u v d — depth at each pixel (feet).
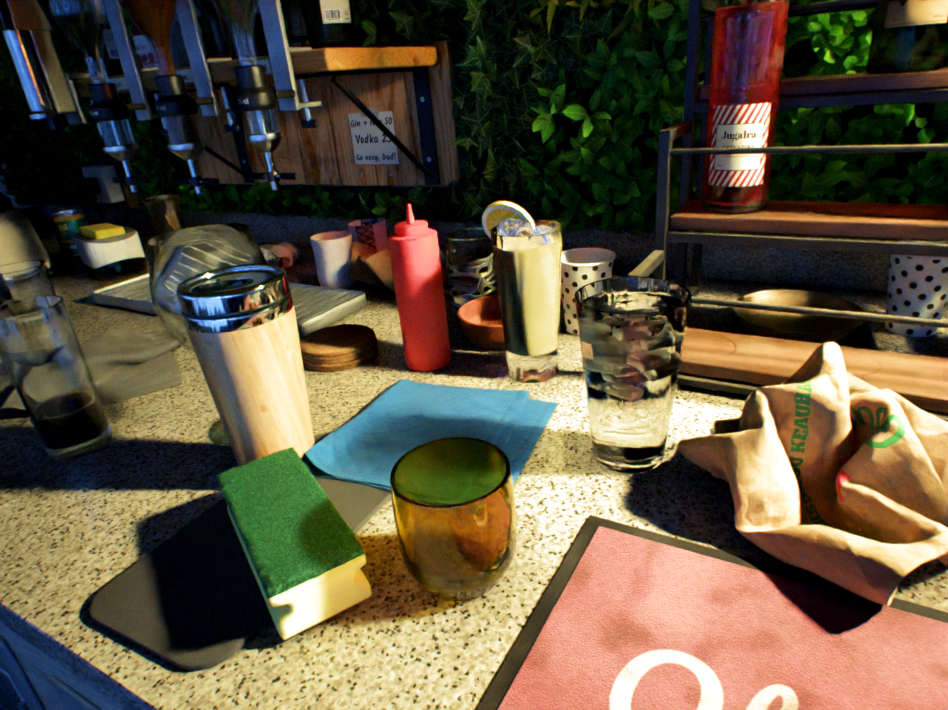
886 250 1.901
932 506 1.308
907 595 1.237
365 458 1.798
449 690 1.124
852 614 1.194
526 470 1.728
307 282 3.600
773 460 1.396
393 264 2.230
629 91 2.833
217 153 4.178
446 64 3.345
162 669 1.215
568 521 1.519
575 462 1.744
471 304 2.706
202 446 1.986
